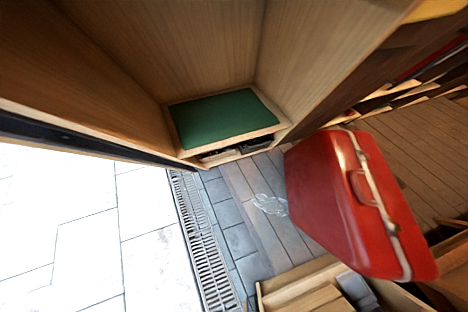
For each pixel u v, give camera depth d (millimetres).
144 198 778
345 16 200
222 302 569
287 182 741
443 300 447
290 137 721
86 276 616
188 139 423
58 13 226
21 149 955
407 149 910
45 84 146
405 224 310
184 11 291
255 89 560
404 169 843
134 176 843
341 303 423
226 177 831
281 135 590
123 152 292
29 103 123
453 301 431
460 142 934
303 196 539
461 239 550
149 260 640
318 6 225
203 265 629
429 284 445
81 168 874
